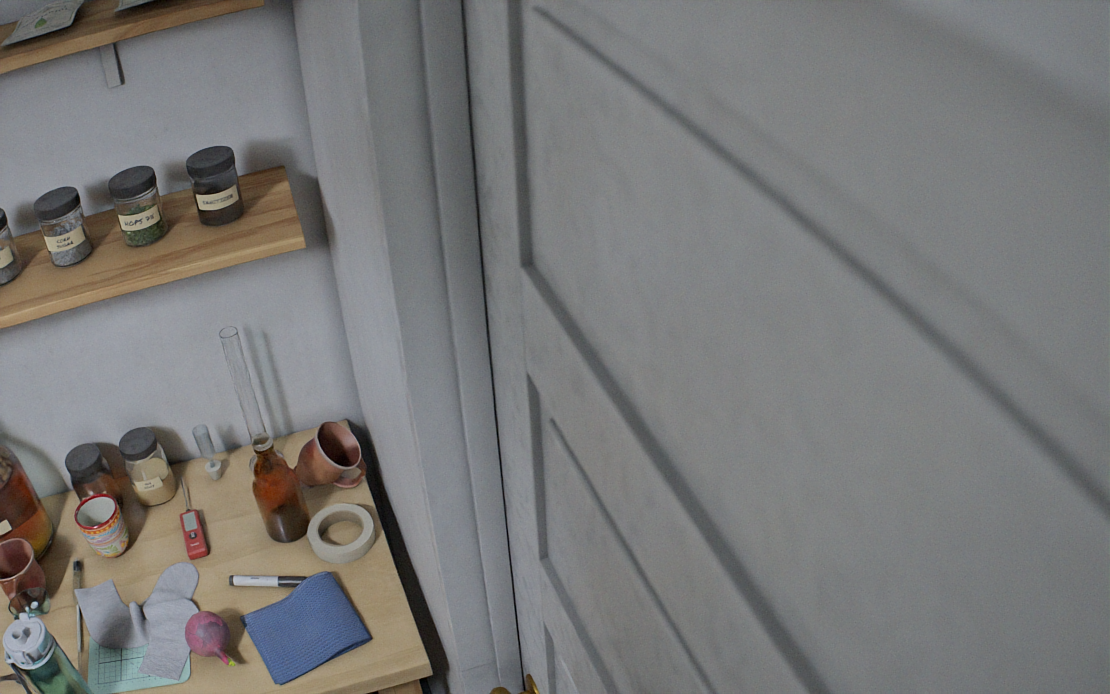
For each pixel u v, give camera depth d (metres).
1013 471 0.263
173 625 1.353
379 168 0.772
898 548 0.335
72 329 1.434
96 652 1.305
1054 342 0.229
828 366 0.356
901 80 0.264
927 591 0.321
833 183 0.332
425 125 0.766
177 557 1.478
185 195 1.366
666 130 0.440
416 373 0.909
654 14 0.408
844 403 0.351
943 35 0.240
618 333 0.575
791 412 0.393
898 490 0.327
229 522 1.547
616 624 0.744
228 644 1.339
